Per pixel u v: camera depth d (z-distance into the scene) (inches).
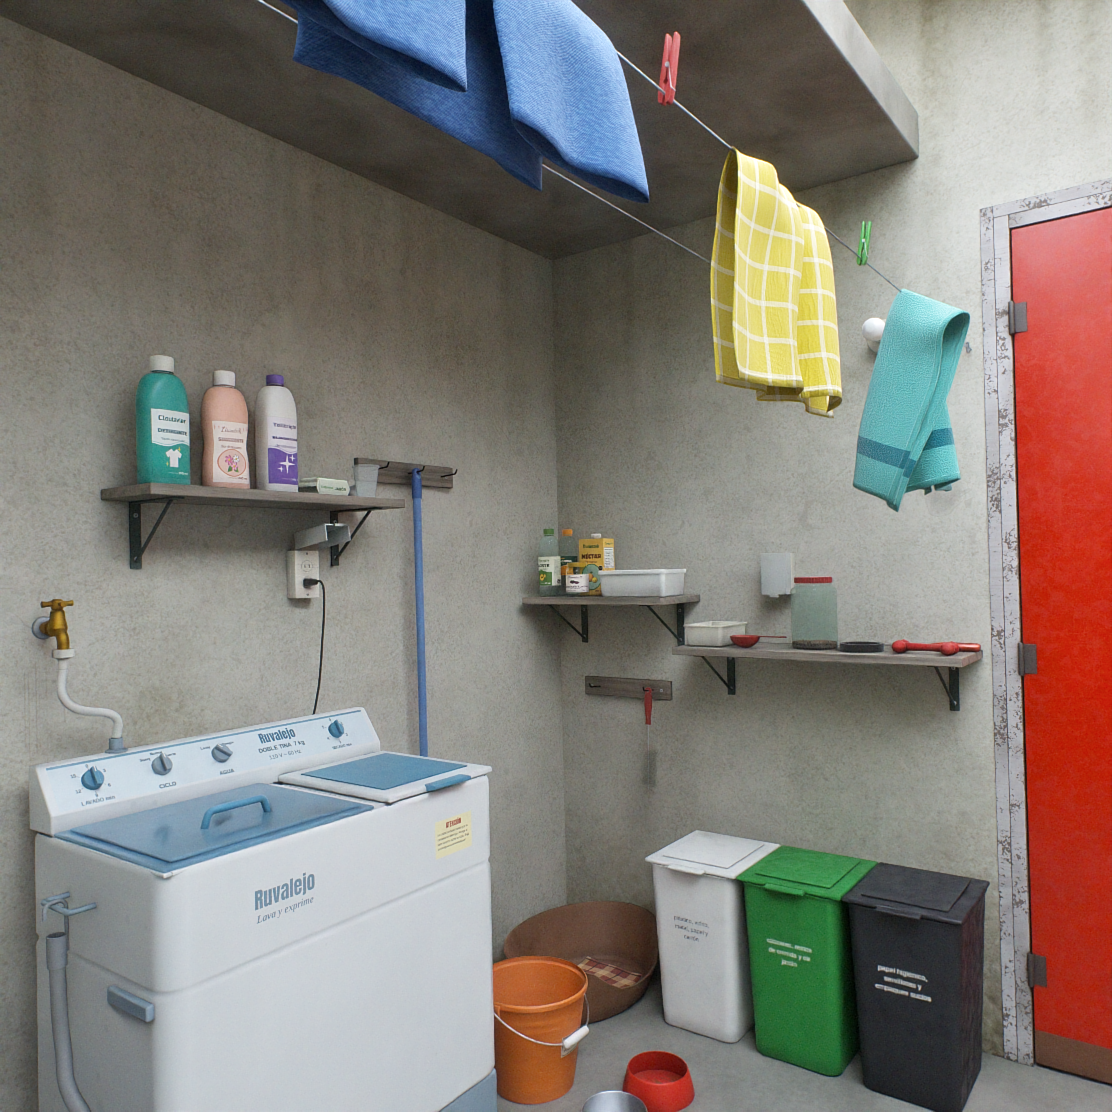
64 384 68.62
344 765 78.86
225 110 79.42
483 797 76.45
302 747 79.58
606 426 115.20
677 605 108.92
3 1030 64.16
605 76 33.42
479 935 75.61
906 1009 80.77
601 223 107.45
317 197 88.69
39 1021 62.59
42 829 62.53
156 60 71.55
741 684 104.30
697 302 107.36
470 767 77.38
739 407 104.22
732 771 105.05
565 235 111.05
